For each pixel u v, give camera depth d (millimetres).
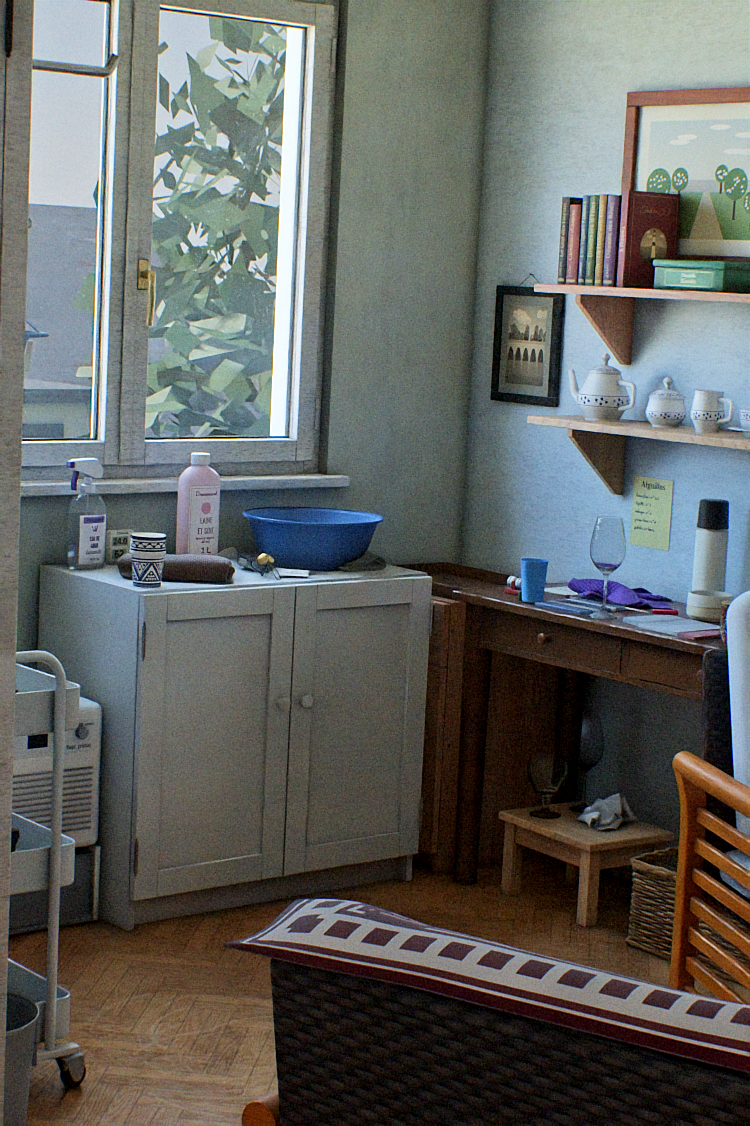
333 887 5236
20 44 2841
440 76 5626
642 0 5283
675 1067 1931
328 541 5156
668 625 4830
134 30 5044
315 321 5493
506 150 5681
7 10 2816
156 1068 4022
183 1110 3829
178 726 4836
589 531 5506
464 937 2156
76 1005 4339
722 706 4139
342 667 5108
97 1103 3841
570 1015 2005
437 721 5361
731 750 4141
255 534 5241
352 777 5172
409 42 5548
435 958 2115
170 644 4793
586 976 2050
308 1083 2204
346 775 5160
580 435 5290
